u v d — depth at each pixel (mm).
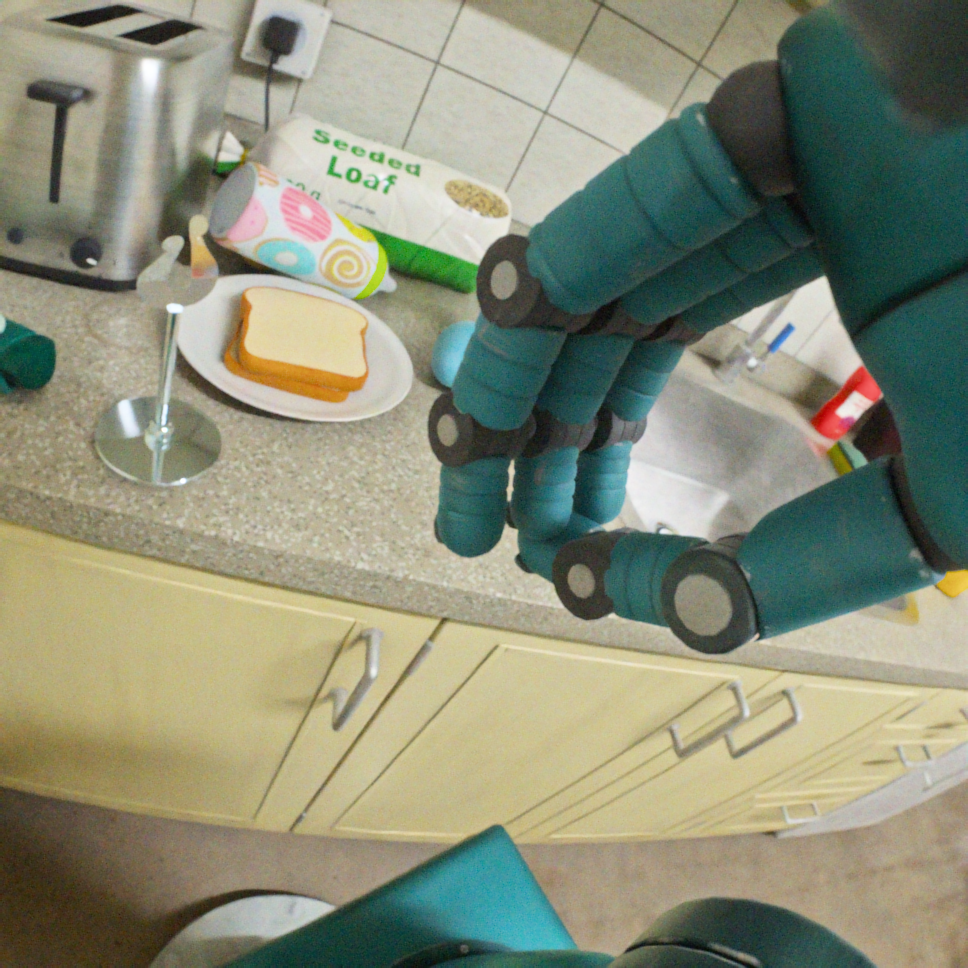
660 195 79
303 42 579
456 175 634
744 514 1003
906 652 599
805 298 907
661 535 136
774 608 106
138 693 518
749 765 841
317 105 658
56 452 317
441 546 407
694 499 961
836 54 54
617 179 84
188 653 470
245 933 813
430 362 566
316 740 613
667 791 884
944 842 1692
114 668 483
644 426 158
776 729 631
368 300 601
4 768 673
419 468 453
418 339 588
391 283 604
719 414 905
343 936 292
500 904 341
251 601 419
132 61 322
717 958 159
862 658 548
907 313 55
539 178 751
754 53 637
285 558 353
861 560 92
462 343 511
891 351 60
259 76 623
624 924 1122
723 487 1016
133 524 321
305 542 359
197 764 655
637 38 626
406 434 474
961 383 53
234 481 366
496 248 106
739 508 1011
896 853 1569
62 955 695
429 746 644
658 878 1231
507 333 108
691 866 1285
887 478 90
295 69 600
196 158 453
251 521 351
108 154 354
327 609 437
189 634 449
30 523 312
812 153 61
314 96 649
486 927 327
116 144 351
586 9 600
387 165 586
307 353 437
